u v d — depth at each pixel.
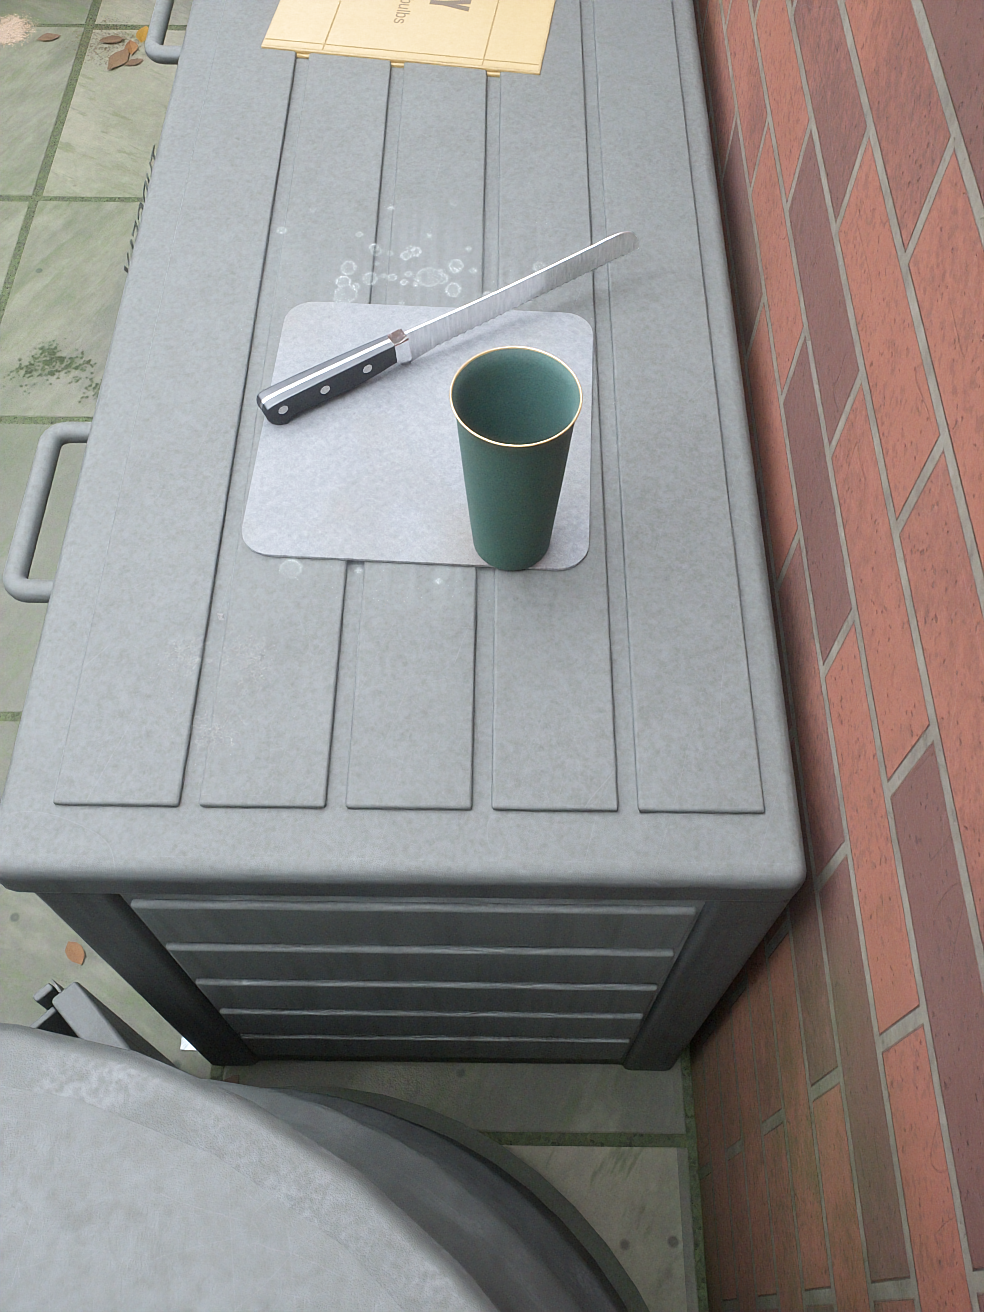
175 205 0.953
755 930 0.763
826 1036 0.710
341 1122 0.612
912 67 0.581
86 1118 0.344
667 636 0.742
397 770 0.694
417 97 1.017
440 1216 0.535
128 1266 0.321
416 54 1.044
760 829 0.682
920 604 0.562
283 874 0.671
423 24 1.067
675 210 0.945
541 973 0.861
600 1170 1.134
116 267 1.763
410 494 0.794
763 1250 0.865
